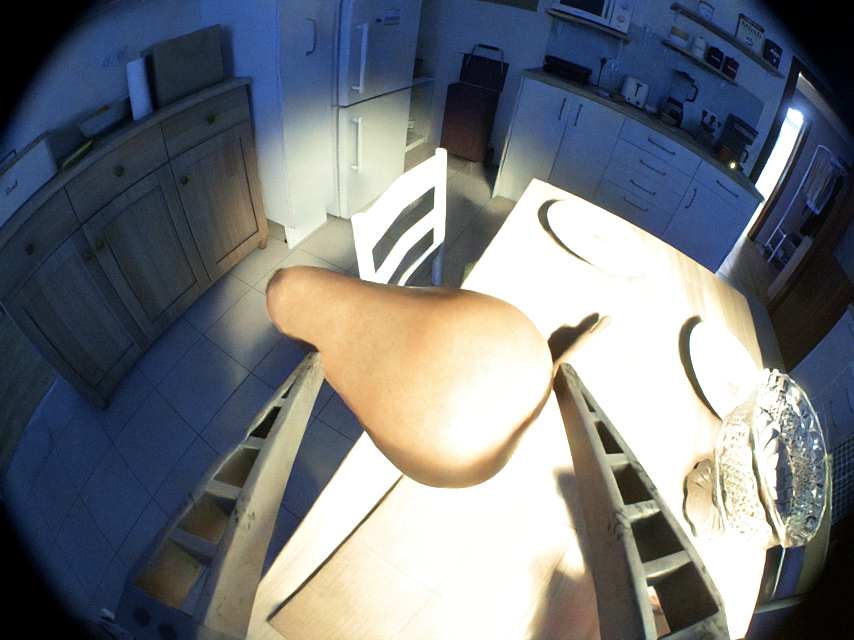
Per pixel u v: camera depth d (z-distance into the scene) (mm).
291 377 97
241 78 953
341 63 1146
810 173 1728
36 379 907
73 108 541
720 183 1311
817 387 950
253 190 1355
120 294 903
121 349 982
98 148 584
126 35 551
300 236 1695
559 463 388
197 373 1174
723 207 1384
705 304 635
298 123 1192
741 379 497
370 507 336
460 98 1987
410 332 95
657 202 1633
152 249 988
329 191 1635
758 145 1287
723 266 2266
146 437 960
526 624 257
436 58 2123
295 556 287
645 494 62
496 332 92
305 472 1021
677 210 1586
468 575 293
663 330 557
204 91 858
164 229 1006
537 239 672
